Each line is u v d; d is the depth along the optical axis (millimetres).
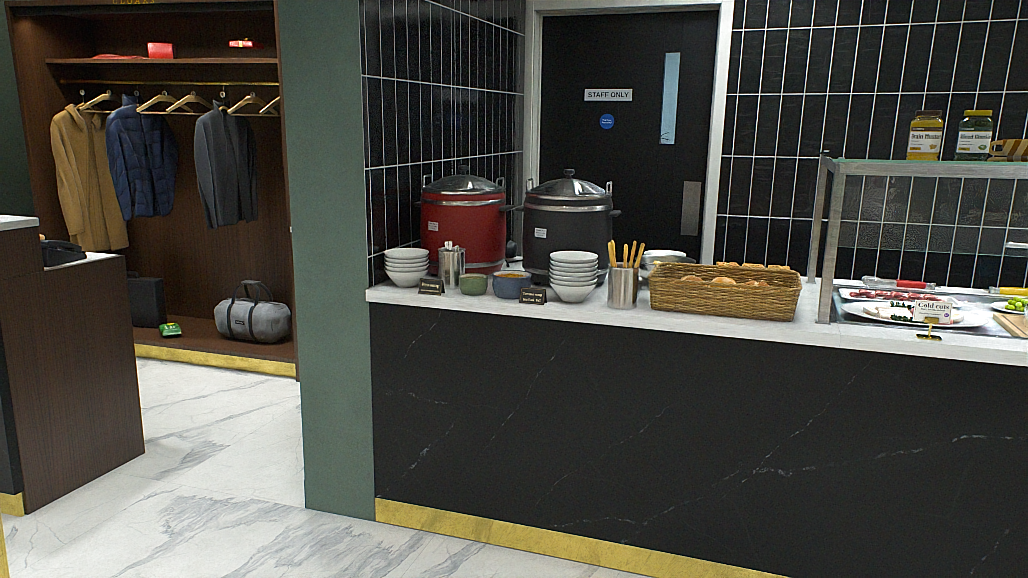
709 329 2249
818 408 2218
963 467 2128
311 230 2643
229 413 3837
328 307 2689
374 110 2558
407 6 2725
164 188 4776
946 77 3477
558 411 2488
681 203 4071
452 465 2664
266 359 4357
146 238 5134
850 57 3580
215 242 4960
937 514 2177
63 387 2957
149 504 2943
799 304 2477
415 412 2667
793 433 2257
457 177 2773
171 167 4821
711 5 3734
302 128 2568
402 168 2791
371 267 2629
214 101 4326
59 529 2769
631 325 2323
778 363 2227
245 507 2923
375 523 2815
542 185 2673
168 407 3909
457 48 3184
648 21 3929
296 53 2515
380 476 2774
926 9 3447
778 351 2220
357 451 2783
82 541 2692
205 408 3900
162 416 3793
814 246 2778
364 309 2643
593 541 2554
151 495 3012
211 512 2886
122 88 4930
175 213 5012
